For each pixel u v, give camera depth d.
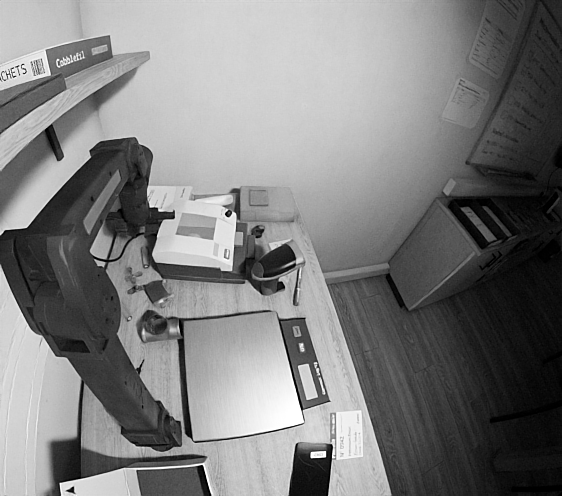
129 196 0.367
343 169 0.936
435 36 0.556
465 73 0.657
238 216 0.763
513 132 0.896
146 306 0.502
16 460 0.096
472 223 0.966
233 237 0.570
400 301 1.503
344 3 0.486
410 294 1.403
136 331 0.452
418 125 0.824
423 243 1.304
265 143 0.793
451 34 0.545
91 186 0.202
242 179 0.888
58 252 0.129
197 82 0.602
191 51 0.534
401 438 0.842
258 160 0.839
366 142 0.854
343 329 1.369
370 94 0.709
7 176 0.256
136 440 0.217
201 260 0.496
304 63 0.612
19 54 0.226
